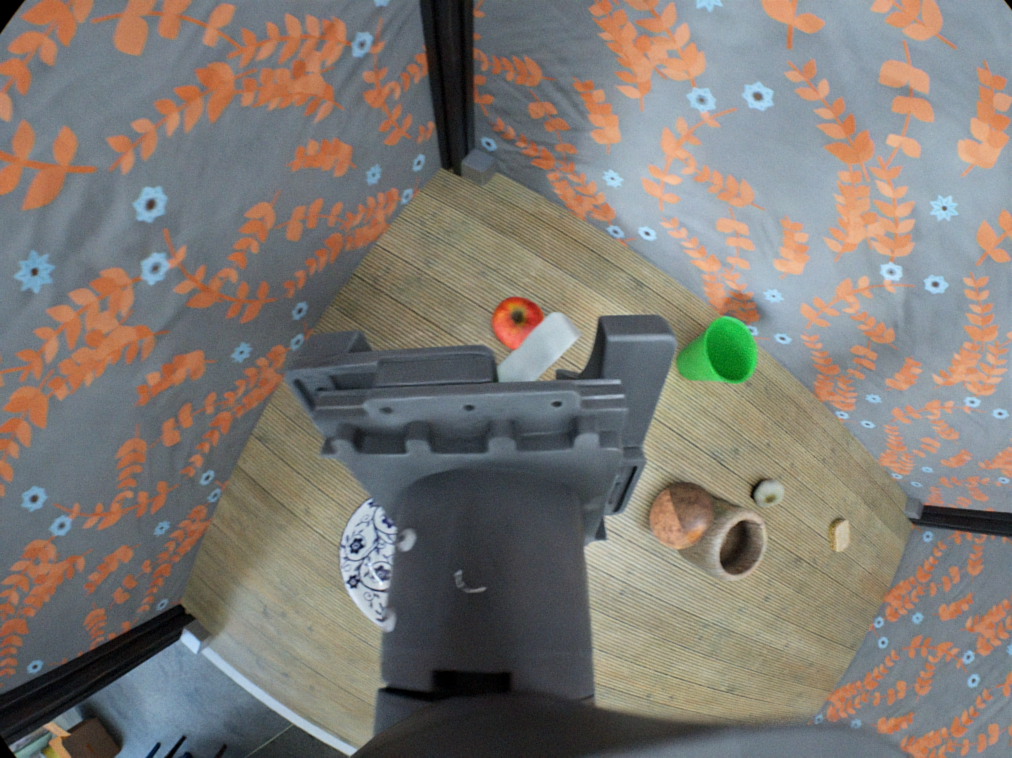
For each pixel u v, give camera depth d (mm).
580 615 77
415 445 85
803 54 149
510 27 266
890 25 79
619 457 90
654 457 488
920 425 360
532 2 228
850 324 346
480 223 510
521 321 441
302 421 457
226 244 252
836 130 183
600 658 445
